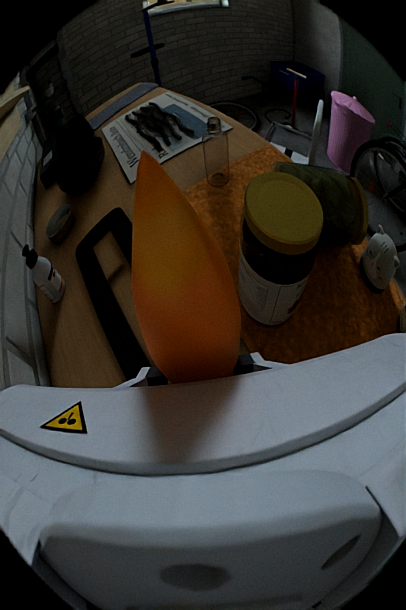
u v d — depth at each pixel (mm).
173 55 1421
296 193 189
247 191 192
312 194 187
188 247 54
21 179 425
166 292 57
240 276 262
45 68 636
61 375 307
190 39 1340
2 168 276
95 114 696
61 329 335
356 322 284
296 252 178
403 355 54
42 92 825
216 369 86
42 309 357
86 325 332
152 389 70
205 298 62
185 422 52
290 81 1837
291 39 1660
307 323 294
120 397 65
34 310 347
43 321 347
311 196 186
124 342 308
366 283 296
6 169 309
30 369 261
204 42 1435
